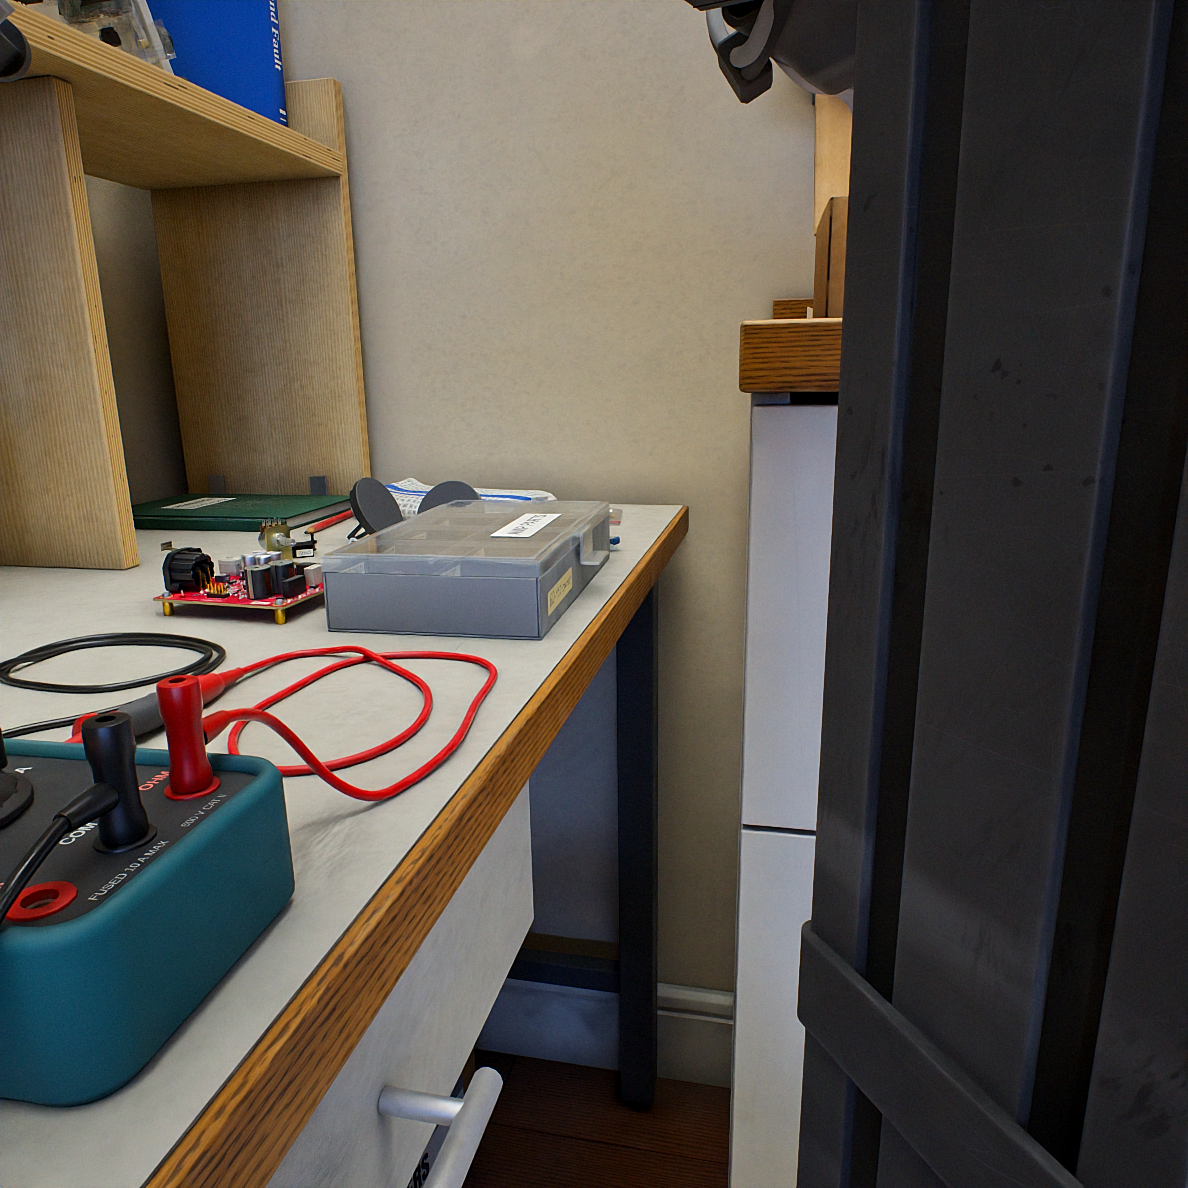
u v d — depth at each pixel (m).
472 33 0.890
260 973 0.216
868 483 0.117
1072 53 0.083
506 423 0.982
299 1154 0.229
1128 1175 0.090
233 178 0.909
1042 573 0.093
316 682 0.419
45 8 0.856
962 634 0.104
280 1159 0.194
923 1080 0.116
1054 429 0.089
